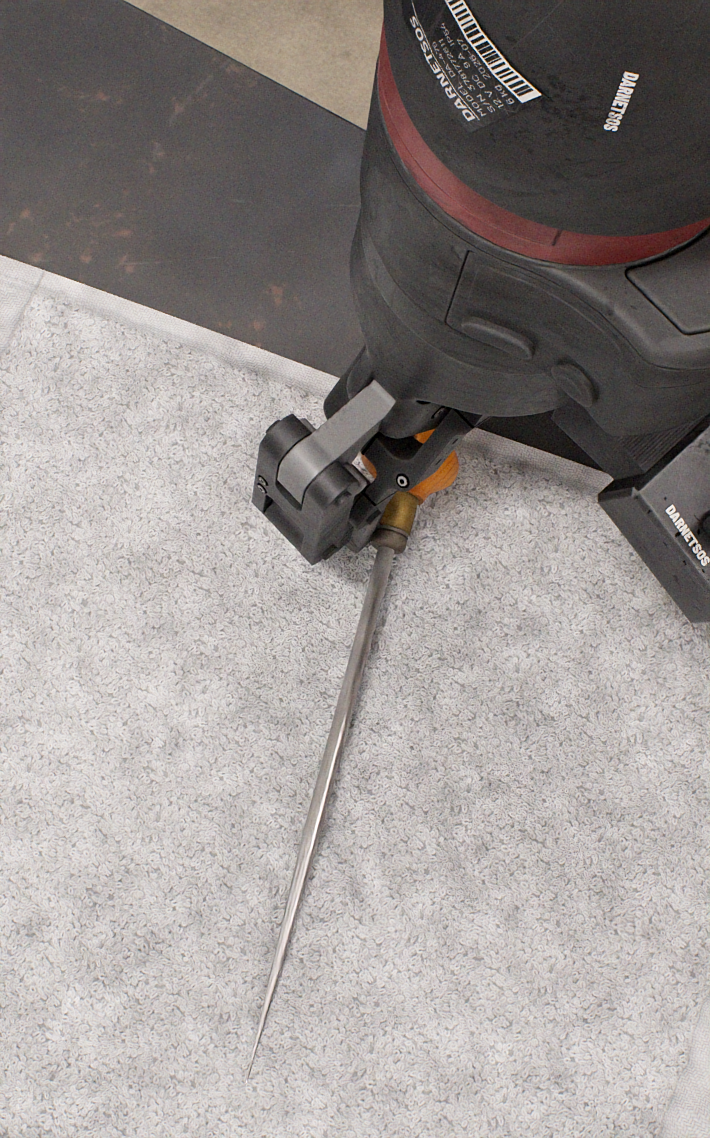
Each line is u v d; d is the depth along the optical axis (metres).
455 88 0.414
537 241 0.458
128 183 0.727
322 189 0.729
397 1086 0.628
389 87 0.457
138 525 0.682
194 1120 0.622
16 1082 0.623
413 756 0.661
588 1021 0.636
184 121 0.736
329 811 0.654
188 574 0.677
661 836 0.656
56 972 0.634
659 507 0.548
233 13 1.758
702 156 0.410
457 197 0.457
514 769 0.661
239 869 0.647
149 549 0.680
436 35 0.408
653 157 0.409
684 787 0.661
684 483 0.550
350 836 0.652
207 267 0.718
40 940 0.637
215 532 0.682
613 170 0.414
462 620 0.676
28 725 0.659
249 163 0.732
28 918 0.639
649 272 0.471
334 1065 0.629
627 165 0.412
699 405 0.502
